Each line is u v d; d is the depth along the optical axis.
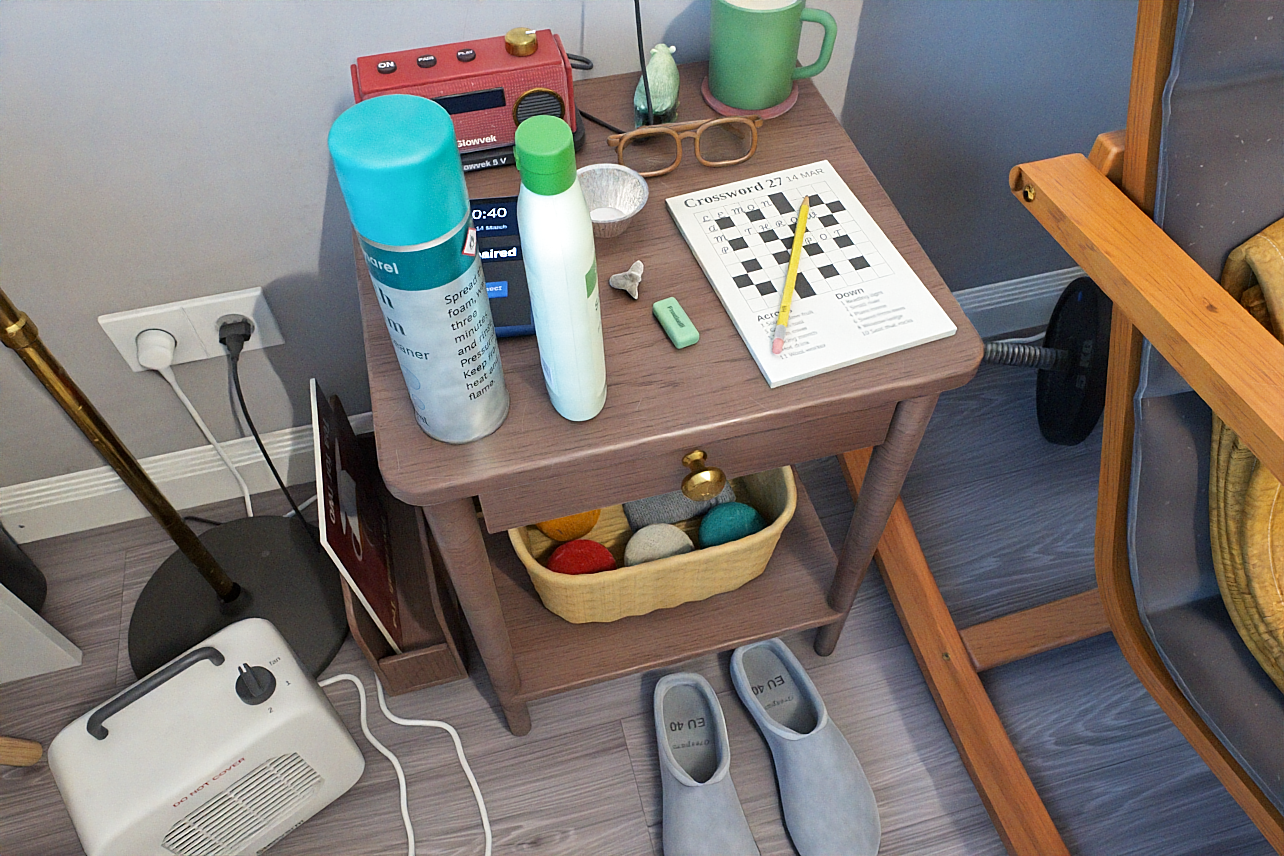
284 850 0.986
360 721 1.069
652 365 0.665
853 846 0.937
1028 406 1.338
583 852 0.983
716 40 0.804
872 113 1.045
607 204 0.767
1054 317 1.313
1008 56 1.032
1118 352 0.720
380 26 0.824
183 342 1.032
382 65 0.743
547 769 1.035
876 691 1.086
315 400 0.960
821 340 0.668
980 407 1.338
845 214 0.751
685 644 0.990
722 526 0.996
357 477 1.067
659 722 1.010
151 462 1.174
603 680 0.976
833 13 0.933
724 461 0.711
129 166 0.865
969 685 1.056
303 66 0.834
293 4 0.790
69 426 1.097
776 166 0.799
